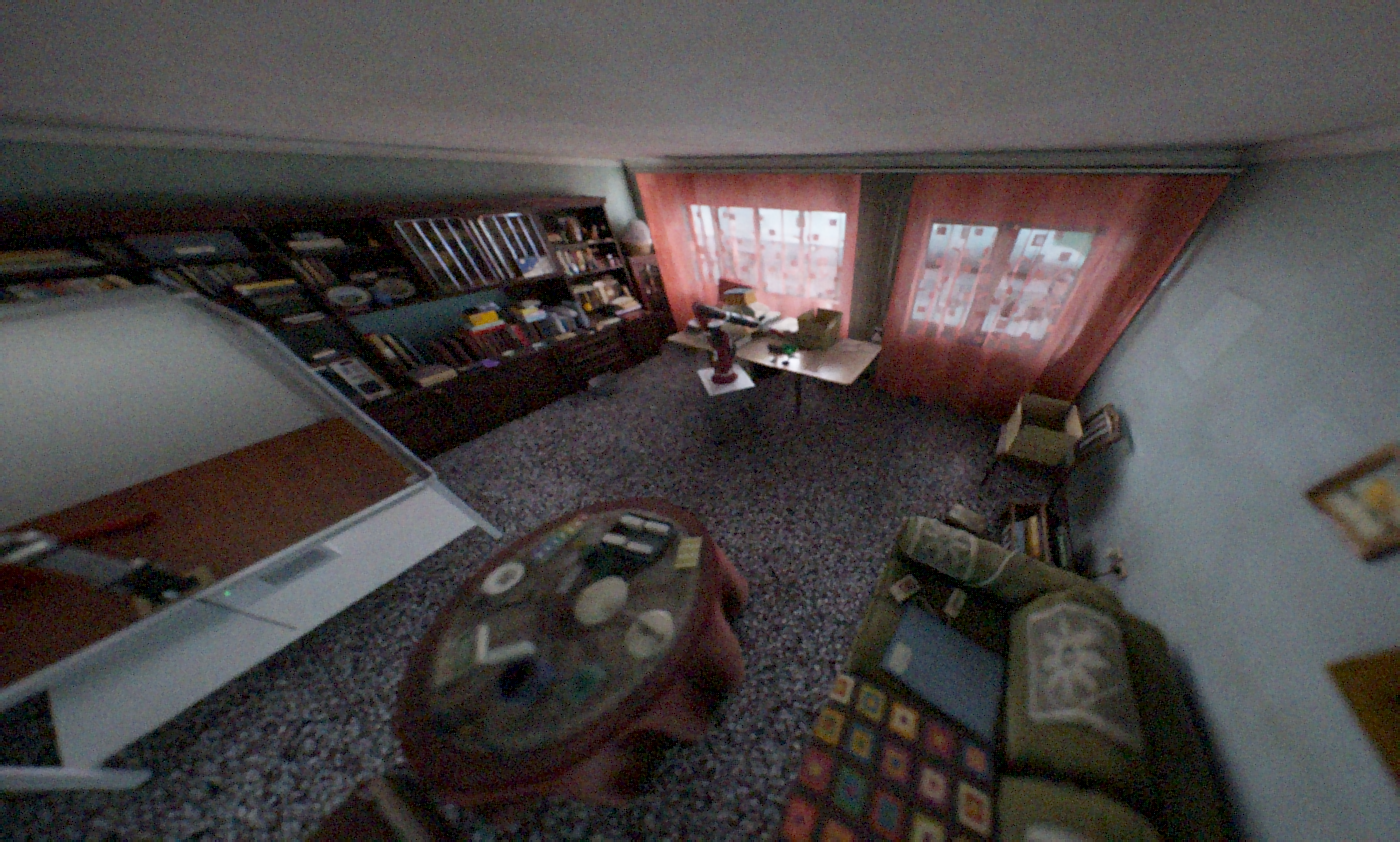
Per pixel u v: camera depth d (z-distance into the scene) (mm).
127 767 1255
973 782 1016
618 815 1174
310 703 1413
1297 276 1200
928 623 1381
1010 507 2043
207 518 1442
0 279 1374
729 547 2036
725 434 2941
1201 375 1486
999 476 2372
